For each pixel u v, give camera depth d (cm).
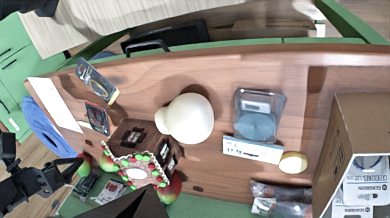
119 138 38.1
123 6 42.9
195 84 30.3
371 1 65.0
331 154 23.8
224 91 29.4
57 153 115.8
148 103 36.9
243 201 51.7
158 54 31.8
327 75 22.0
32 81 49.0
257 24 67.0
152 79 32.6
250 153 34.9
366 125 17.4
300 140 30.5
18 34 107.9
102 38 77.5
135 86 35.0
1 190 21.6
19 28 107.8
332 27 81.4
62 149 103.9
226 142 35.1
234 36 67.3
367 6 67.3
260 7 69.3
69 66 57.6
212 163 43.3
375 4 64.9
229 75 27.3
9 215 130.1
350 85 21.5
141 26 92.1
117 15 45.1
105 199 58.6
